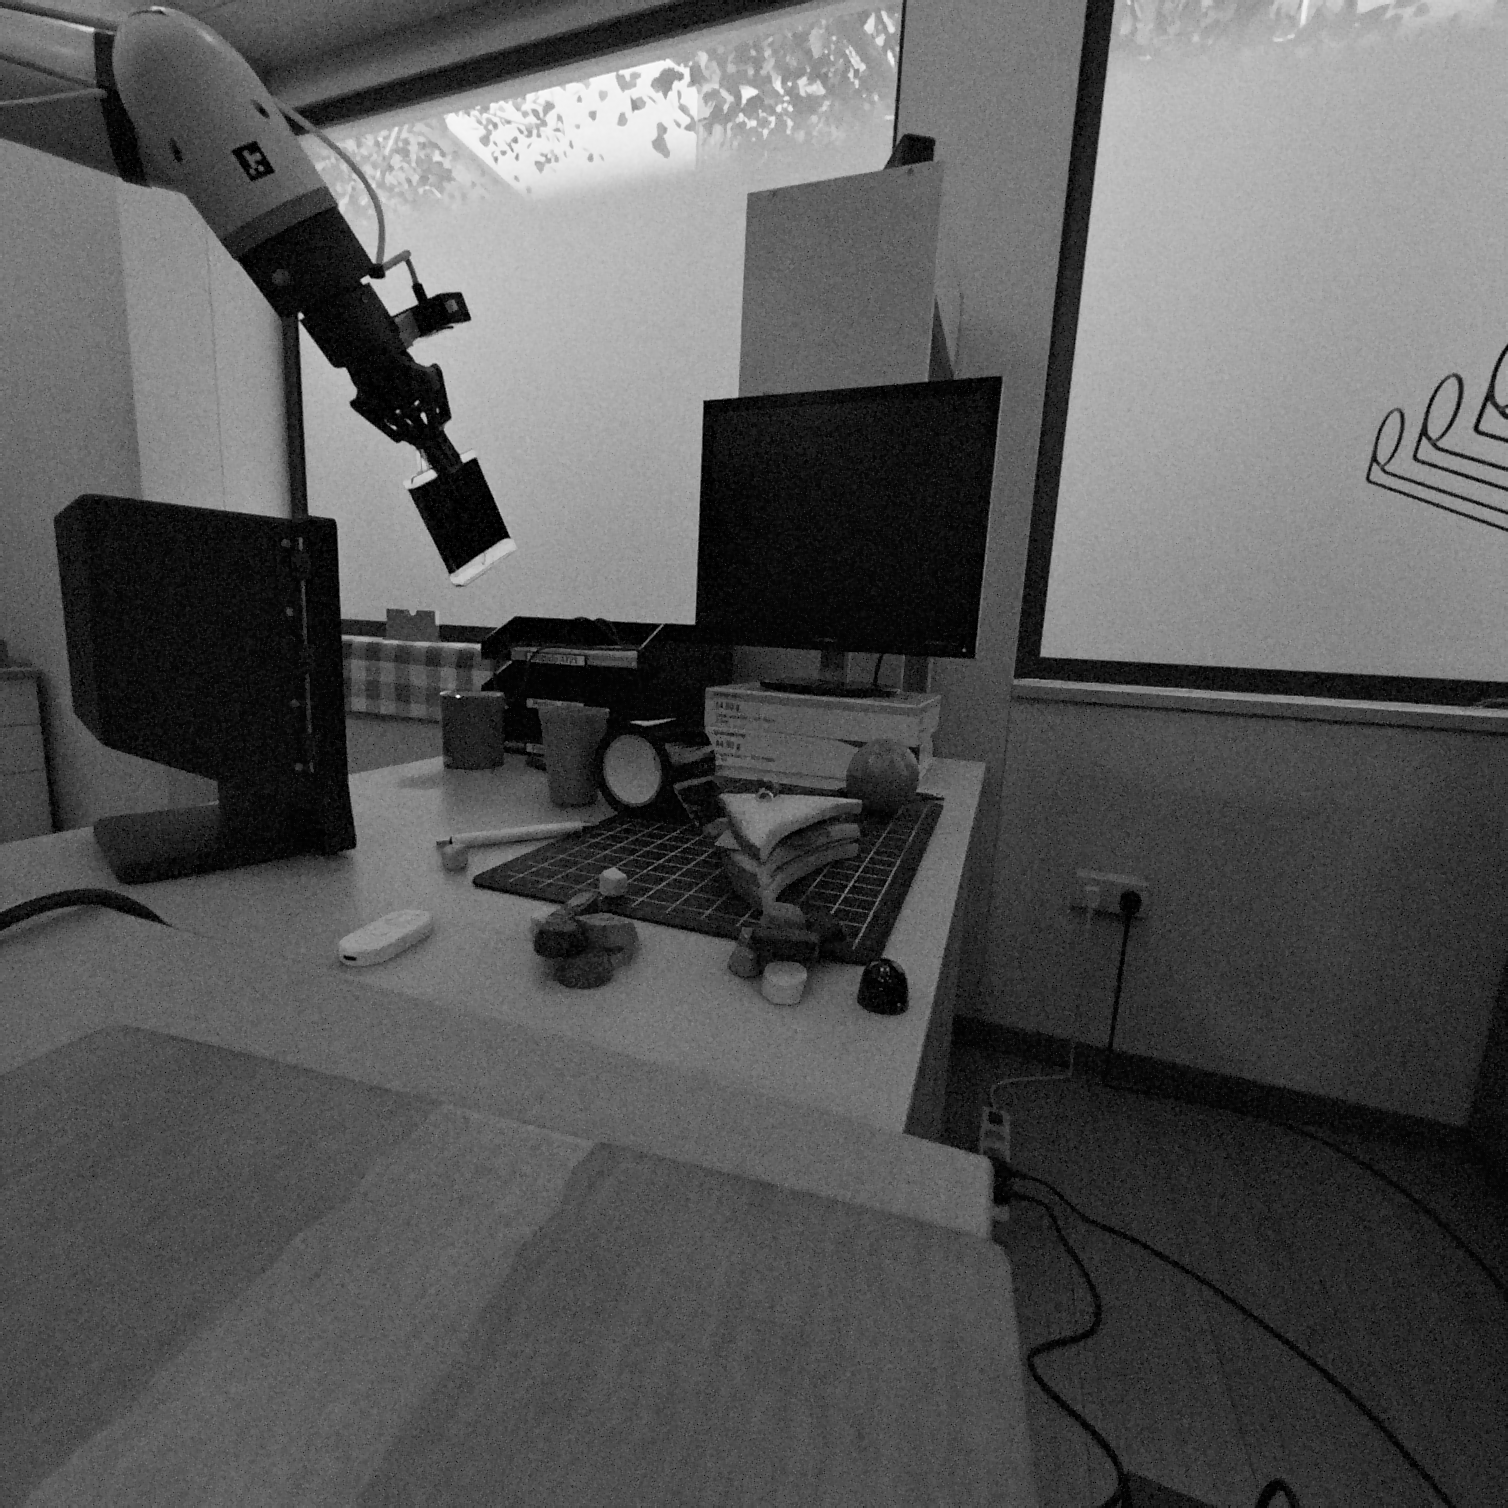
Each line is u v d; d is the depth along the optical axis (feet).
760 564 3.376
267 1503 0.363
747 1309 0.479
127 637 1.468
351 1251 0.508
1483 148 4.696
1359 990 4.833
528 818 2.278
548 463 7.457
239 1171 0.575
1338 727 4.677
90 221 6.959
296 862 1.783
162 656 1.514
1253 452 5.345
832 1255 0.524
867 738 3.049
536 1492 0.373
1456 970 4.631
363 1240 0.517
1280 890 4.916
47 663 8.173
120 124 1.994
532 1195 0.565
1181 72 5.192
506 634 3.487
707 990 1.252
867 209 3.687
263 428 8.299
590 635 4.190
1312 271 5.085
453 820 2.215
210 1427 0.395
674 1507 0.370
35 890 1.137
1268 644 5.473
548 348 7.278
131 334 7.009
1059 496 5.837
